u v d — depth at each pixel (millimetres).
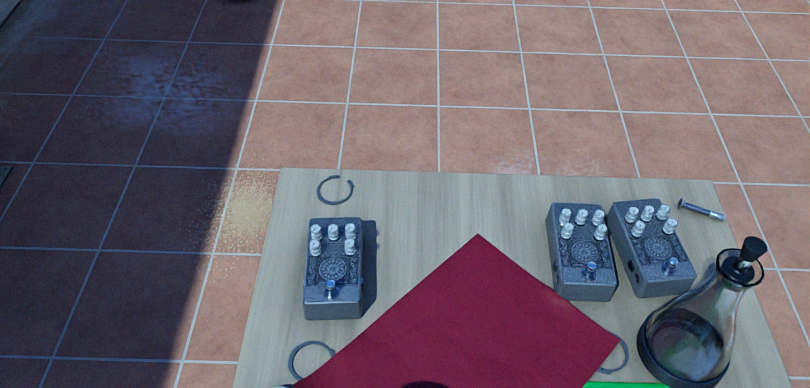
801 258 1680
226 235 1688
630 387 655
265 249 764
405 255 763
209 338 1488
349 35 2295
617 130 1993
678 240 743
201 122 1975
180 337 1488
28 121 1960
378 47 2251
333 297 681
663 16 2421
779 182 1860
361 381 656
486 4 2448
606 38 2318
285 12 2382
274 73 2142
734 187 1843
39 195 1765
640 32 2348
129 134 1932
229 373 1432
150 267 1616
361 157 1890
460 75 2157
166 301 1551
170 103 2030
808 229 1745
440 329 698
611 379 664
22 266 1609
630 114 2045
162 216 1726
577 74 2175
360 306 690
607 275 708
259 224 1715
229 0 2426
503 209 814
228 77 2122
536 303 722
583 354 680
